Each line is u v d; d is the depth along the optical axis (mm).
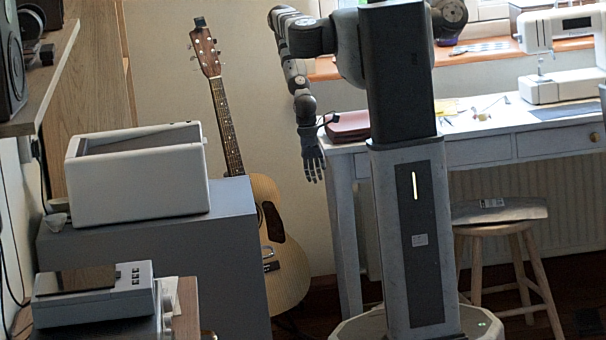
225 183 4777
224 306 4451
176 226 4389
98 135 4696
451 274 4527
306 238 5631
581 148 4999
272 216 5351
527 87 5178
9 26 2619
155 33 5429
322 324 5595
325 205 5610
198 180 4416
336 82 5515
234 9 5432
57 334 3318
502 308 5536
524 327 5321
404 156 4424
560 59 5558
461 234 4996
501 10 5824
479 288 4976
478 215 4968
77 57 4896
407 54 4381
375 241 5550
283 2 5439
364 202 5515
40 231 4467
